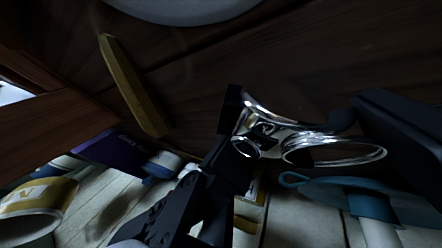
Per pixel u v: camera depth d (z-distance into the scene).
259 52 0.060
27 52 0.139
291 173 0.142
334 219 0.173
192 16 0.055
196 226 0.221
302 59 0.056
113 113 0.203
